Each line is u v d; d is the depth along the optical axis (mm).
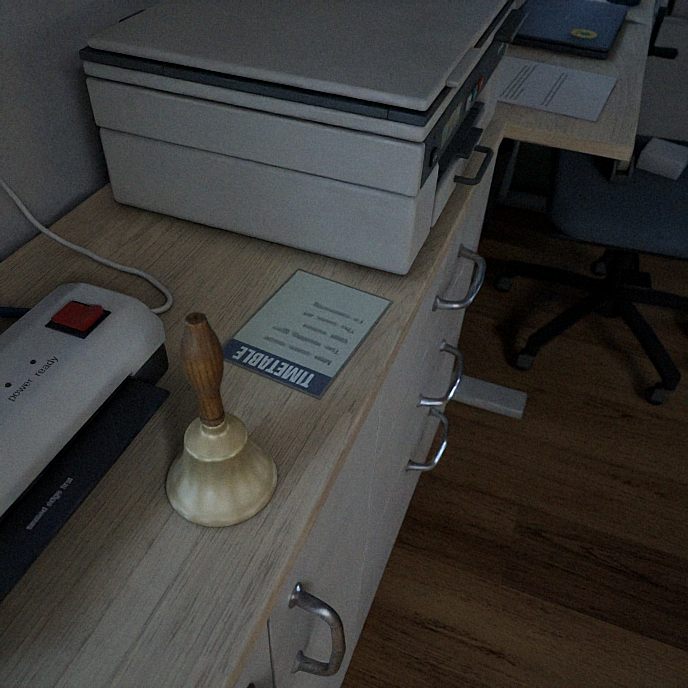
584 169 1476
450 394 960
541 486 1407
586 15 1391
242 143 656
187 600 431
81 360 483
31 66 744
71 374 474
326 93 601
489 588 1233
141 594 433
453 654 1142
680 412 1578
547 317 1822
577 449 1484
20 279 672
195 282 678
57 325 504
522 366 1643
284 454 521
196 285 675
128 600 430
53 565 446
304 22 702
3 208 761
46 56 760
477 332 1766
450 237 764
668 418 1562
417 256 726
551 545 1304
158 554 454
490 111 939
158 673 397
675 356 1723
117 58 649
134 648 407
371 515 823
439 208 748
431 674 1117
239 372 586
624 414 1567
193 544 461
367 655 1136
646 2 1554
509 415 1531
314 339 619
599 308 1691
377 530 920
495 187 2005
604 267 1937
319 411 555
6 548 410
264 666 500
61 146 820
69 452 466
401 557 1274
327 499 550
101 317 513
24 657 401
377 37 675
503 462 1450
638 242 1338
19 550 410
